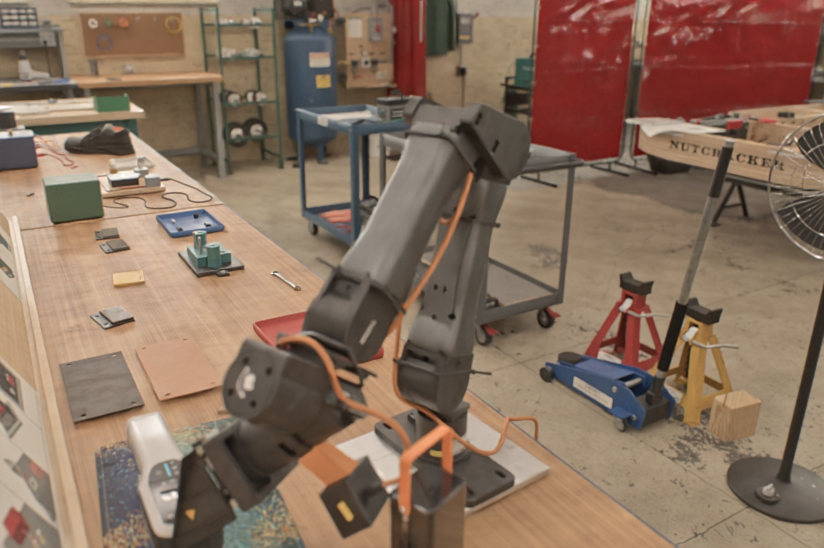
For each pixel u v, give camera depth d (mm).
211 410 943
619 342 3086
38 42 5600
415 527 588
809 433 2485
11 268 1325
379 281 620
